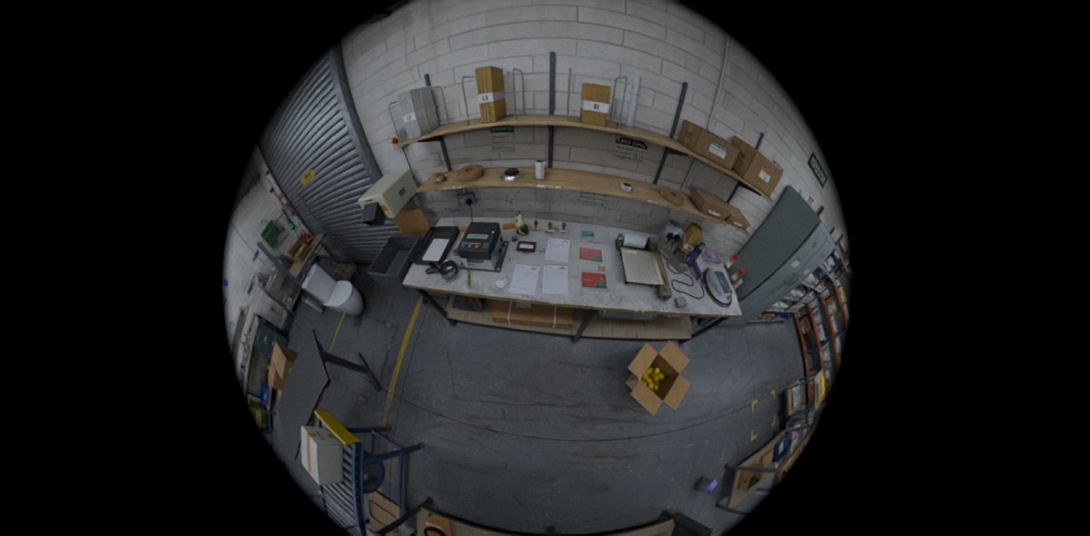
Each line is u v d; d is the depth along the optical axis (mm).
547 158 1033
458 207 1436
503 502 878
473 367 1599
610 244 1263
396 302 1968
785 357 1170
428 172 1146
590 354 1659
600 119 605
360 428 824
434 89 625
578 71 549
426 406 1356
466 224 1405
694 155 595
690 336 1467
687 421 1174
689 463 898
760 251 934
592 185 945
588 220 1412
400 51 328
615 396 1426
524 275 1124
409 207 1188
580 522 723
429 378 1512
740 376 1287
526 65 546
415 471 953
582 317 1637
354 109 549
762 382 1131
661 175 961
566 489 960
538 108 764
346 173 980
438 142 945
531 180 970
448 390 1464
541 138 922
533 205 1364
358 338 1670
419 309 1922
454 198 1358
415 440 1147
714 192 907
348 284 1584
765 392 1032
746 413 993
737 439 848
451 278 1121
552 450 1187
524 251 1209
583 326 1364
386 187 882
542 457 1152
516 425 1317
